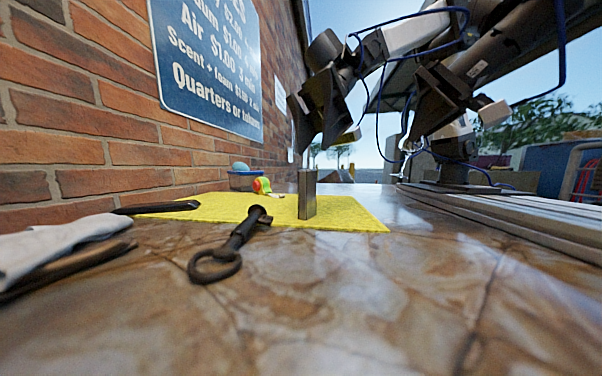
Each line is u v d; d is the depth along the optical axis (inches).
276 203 16.66
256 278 5.67
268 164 58.02
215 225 10.86
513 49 8.10
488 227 10.31
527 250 7.48
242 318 4.18
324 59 11.45
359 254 7.20
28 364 3.22
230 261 6.70
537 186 57.44
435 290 5.09
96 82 14.65
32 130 11.55
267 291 5.08
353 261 6.67
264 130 53.53
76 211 13.68
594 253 6.40
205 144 27.90
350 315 4.25
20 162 11.13
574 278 5.61
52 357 3.33
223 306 4.54
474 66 8.95
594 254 6.40
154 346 3.53
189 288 5.22
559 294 4.91
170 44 21.20
